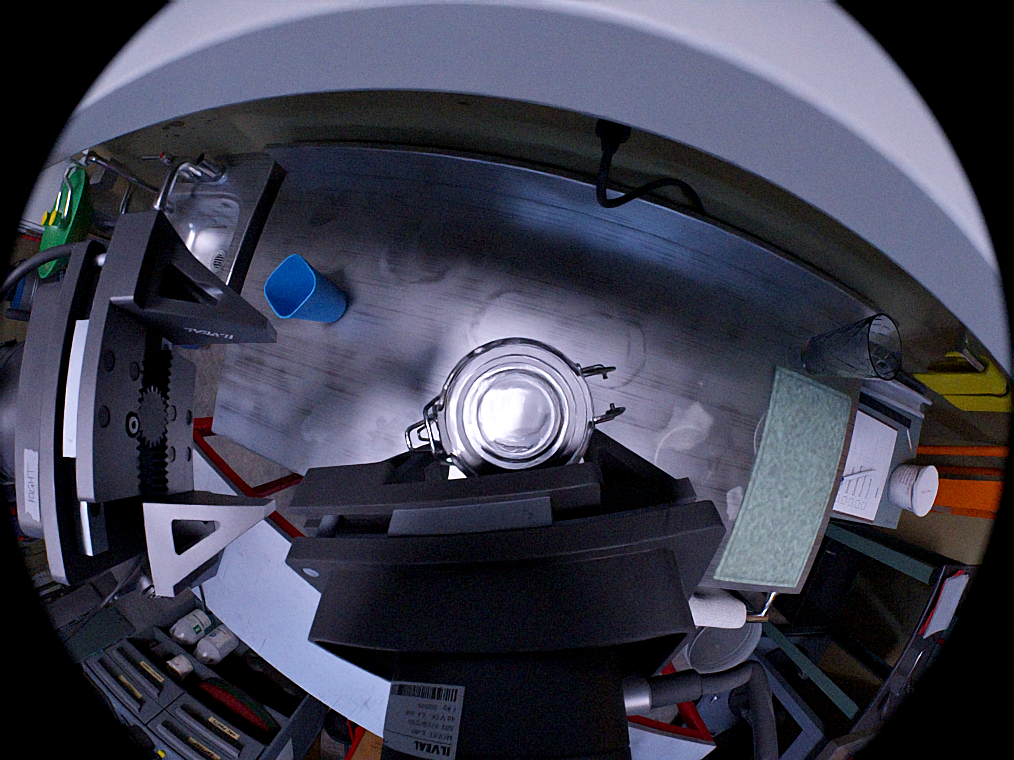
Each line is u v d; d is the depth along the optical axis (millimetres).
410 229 435
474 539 71
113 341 64
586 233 421
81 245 55
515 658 55
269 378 445
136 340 76
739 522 399
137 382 77
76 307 56
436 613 62
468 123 362
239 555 457
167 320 80
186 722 639
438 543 72
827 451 391
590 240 421
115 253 61
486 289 427
